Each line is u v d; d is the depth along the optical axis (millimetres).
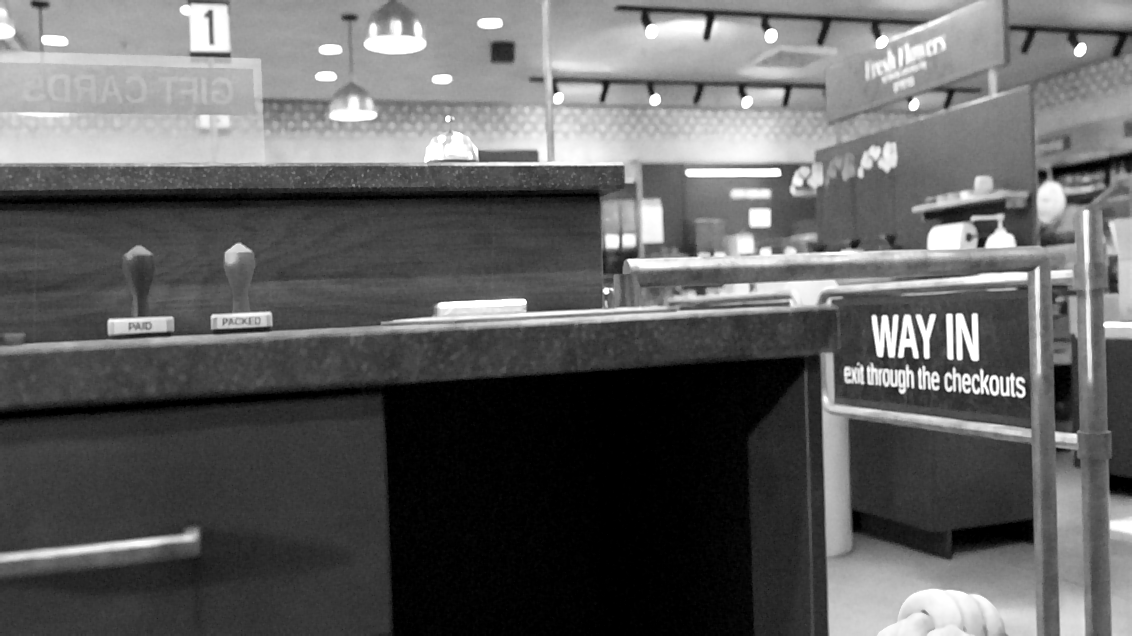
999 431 2276
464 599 1466
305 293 1406
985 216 4692
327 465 812
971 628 2379
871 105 5749
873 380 2727
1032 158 4634
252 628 795
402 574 1438
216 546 786
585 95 11421
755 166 12652
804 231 12896
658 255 12246
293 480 804
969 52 4986
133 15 7750
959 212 5100
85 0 7349
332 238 1417
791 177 12833
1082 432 2038
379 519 826
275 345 793
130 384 760
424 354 830
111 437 763
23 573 710
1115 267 10322
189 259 1358
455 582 1462
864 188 5846
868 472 4904
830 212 6181
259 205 1386
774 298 3189
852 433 5018
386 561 828
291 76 9884
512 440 1487
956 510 4512
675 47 9510
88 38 8289
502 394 1482
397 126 11261
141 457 769
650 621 1358
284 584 802
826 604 981
